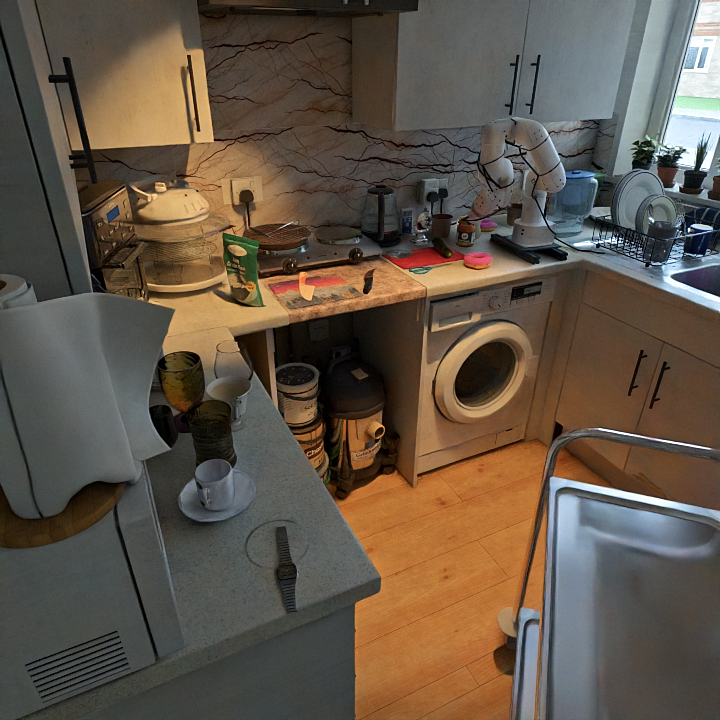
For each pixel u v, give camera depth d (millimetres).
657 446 1185
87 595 594
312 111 1995
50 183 522
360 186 2210
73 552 561
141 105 1473
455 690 1565
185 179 1911
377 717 1501
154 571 619
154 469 1019
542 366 2363
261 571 820
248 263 1589
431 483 2313
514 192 2561
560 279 2168
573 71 2017
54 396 507
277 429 1127
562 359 2326
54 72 1361
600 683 897
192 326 1545
